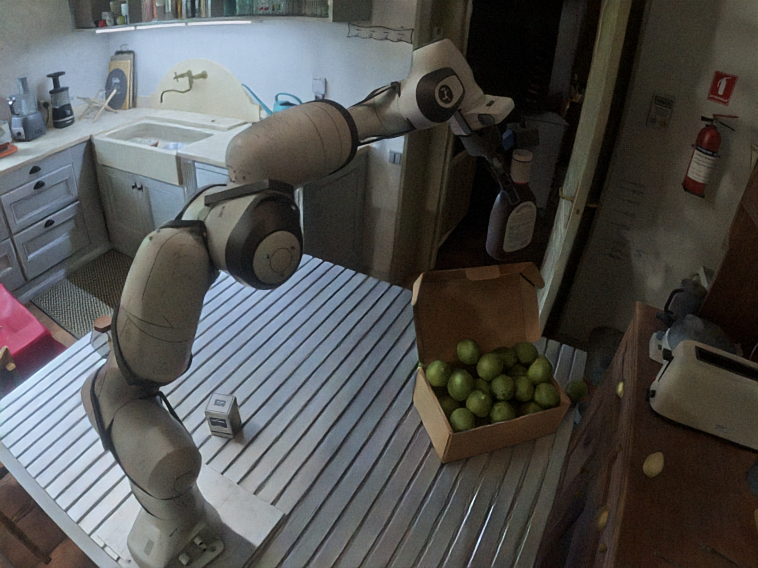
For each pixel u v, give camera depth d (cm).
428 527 85.9
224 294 144.5
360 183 252.5
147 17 233.2
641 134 177.0
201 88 273.6
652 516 75.6
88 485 83.7
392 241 270.4
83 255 287.1
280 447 99.8
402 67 214.0
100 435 55.9
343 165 64.4
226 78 260.9
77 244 277.6
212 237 55.2
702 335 117.5
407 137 231.5
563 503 136.8
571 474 146.2
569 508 125.3
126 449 53.0
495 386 101.3
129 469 52.7
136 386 59.0
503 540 83.5
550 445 105.5
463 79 75.3
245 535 80.2
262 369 119.3
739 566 65.4
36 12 236.6
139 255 51.9
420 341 107.0
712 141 152.6
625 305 220.6
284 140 55.5
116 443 54.1
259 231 52.2
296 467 95.9
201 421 103.4
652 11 147.6
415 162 252.7
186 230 56.0
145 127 283.9
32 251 245.7
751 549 68.4
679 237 189.8
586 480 120.8
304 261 163.4
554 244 220.6
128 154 244.8
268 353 124.4
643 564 67.3
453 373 103.6
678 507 76.8
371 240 277.1
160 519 67.2
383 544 82.4
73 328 235.3
